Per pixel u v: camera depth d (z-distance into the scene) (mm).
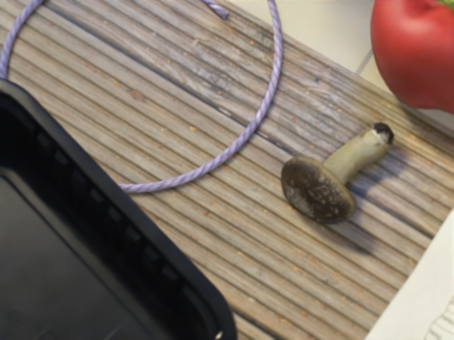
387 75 548
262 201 561
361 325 538
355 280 546
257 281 546
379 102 580
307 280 546
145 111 579
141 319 538
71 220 555
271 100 578
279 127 575
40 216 557
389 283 545
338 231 555
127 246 524
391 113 578
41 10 600
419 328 530
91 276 546
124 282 544
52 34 595
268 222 557
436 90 537
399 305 538
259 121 573
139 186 559
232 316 495
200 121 577
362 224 556
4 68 583
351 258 550
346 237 554
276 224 556
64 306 540
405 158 569
